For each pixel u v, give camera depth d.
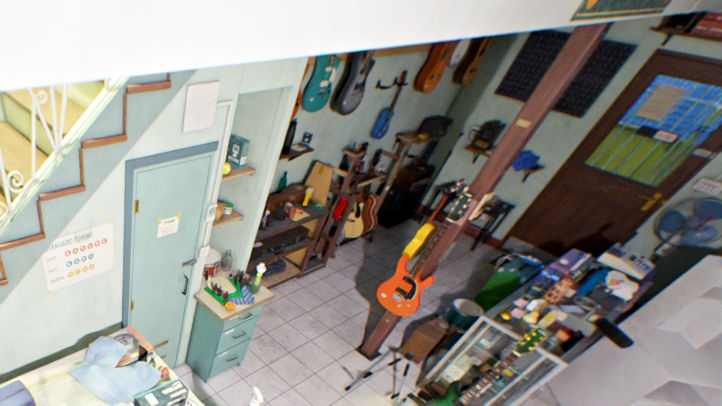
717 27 3.272
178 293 2.840
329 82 3.389
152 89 1.713
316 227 4.086
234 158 2.600
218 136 2.136
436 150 5.345
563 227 4.644
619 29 3.801
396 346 3.871
